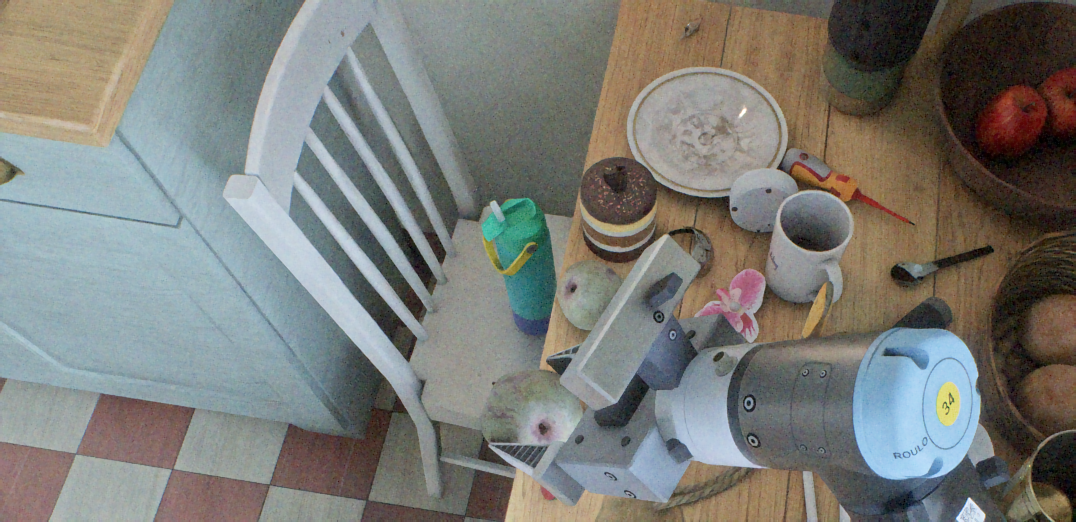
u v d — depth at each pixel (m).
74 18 0.830
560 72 1.246
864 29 0.868
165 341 1.289
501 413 0.563
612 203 0.848
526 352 1.200
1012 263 0.836
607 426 0.456
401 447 1.638
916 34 0.884
